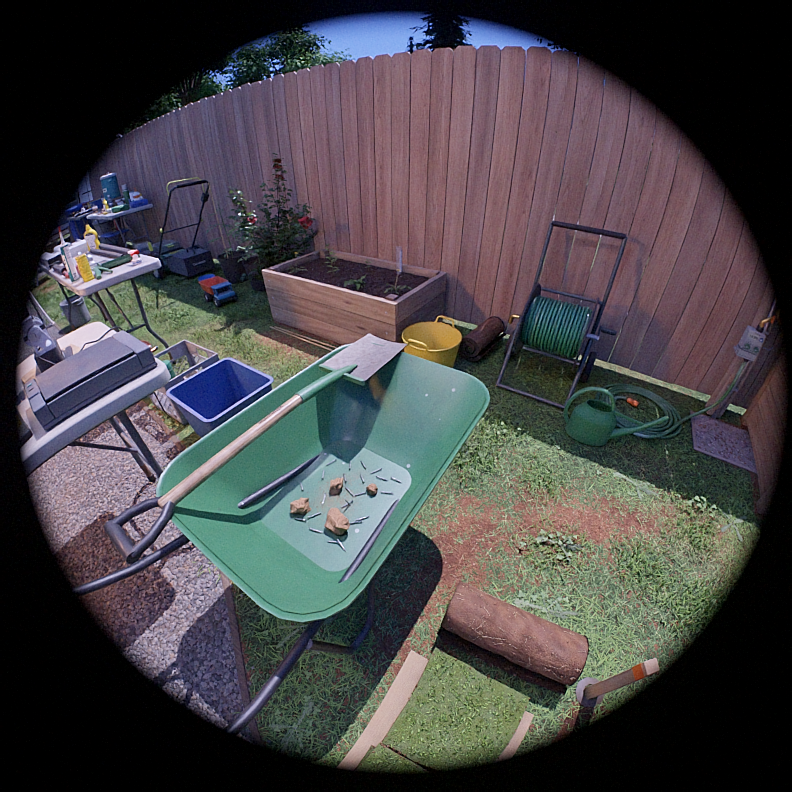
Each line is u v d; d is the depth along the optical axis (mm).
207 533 704
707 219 1443
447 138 1932
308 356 2264
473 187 2023
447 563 1178
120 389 773
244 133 2698
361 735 759
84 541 1165
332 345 2383
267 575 671
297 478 1067
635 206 1615
